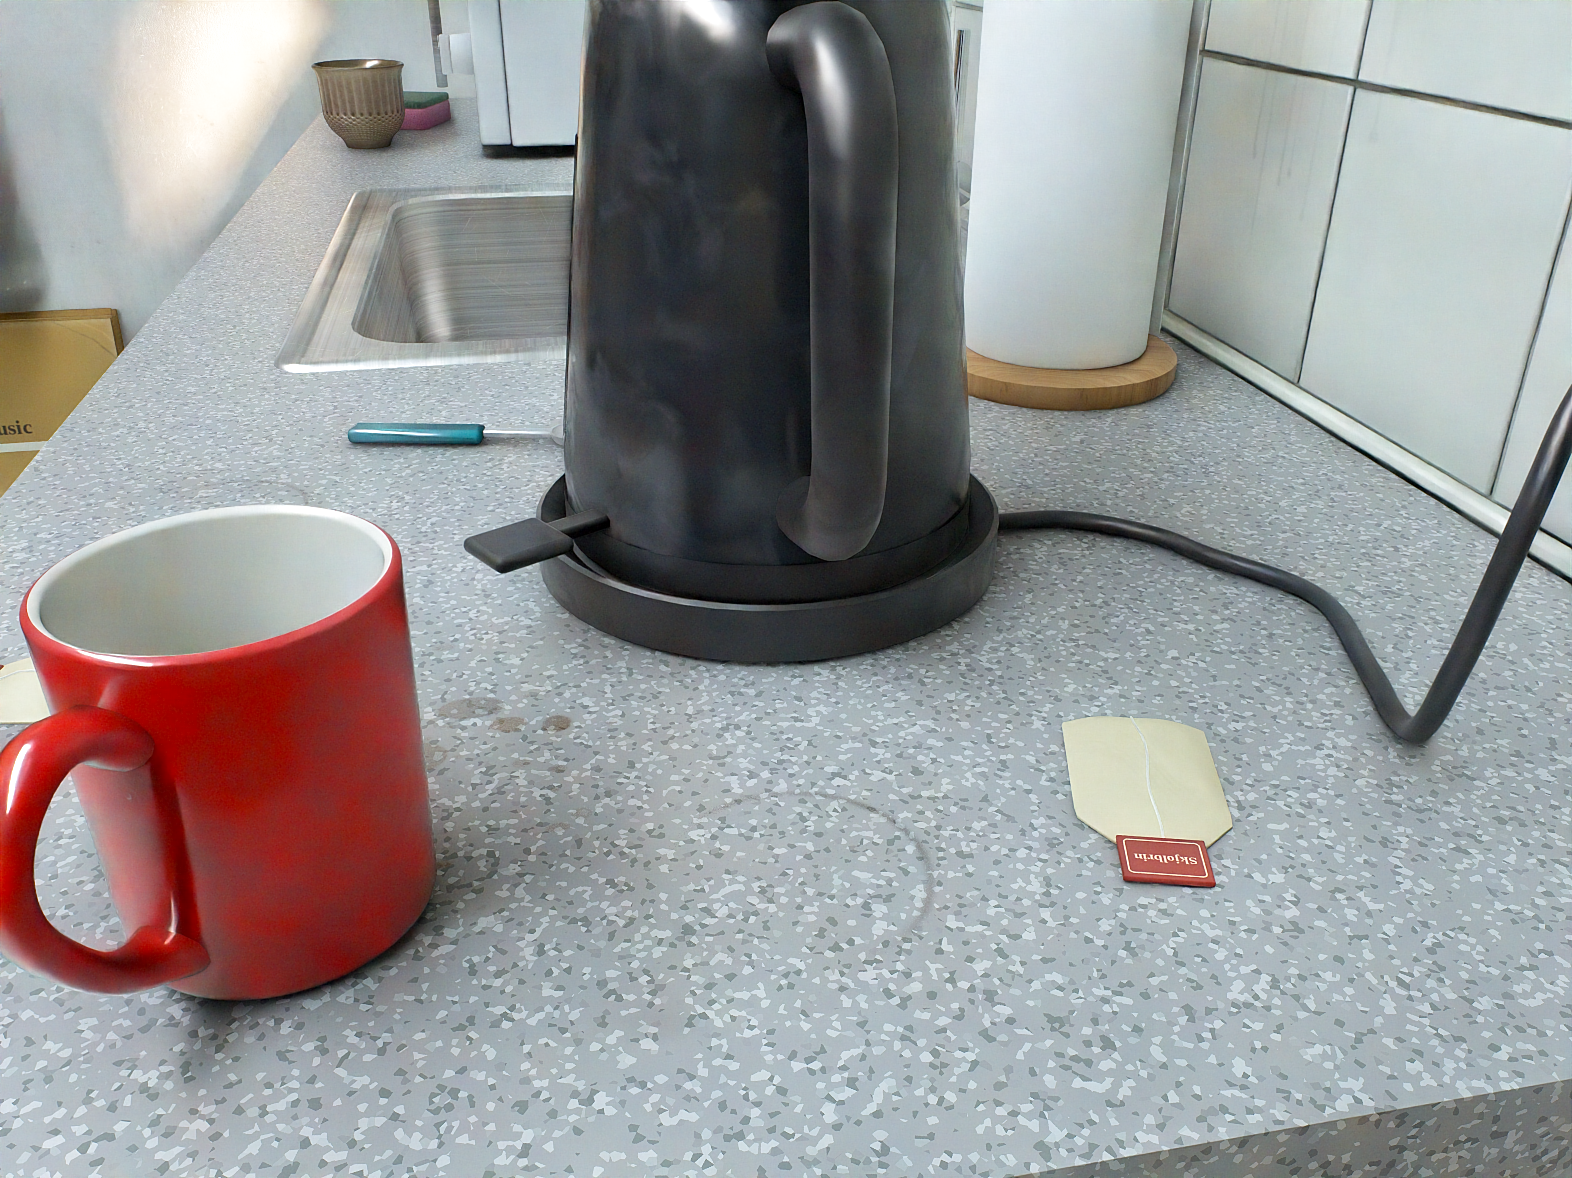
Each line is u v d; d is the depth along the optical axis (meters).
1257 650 0.460
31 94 1.730
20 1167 0.268
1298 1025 0.304
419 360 0.741
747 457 0.428
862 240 0.340
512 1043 0.298
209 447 0.627
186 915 0.293
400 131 1.528
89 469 0.602
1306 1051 0.297
